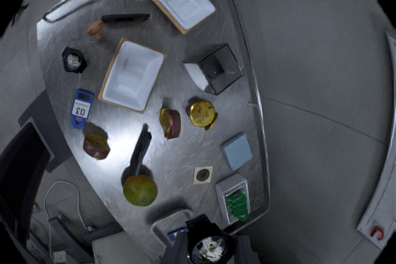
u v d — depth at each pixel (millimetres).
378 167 264
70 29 298
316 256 566
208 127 476
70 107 353
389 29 107
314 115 432
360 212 330
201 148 514
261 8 420
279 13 379
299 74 424
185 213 553
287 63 444
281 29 404
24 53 744
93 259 1164
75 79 342
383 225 205
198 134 499
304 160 526
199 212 581
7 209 238
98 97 345
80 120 371
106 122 399
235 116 528
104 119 395
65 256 969
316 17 292
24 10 526
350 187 367
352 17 203
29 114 735
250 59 440
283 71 471
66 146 894
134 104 371
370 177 293
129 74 367
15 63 715
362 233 298
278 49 449
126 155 439
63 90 335
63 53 280
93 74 357
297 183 592
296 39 379
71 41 309
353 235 353
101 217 1353
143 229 518
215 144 528
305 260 657
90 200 1278
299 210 624
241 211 583
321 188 484
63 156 898
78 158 390
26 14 580
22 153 537
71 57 286
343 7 209
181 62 428
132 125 426
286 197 683
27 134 648
